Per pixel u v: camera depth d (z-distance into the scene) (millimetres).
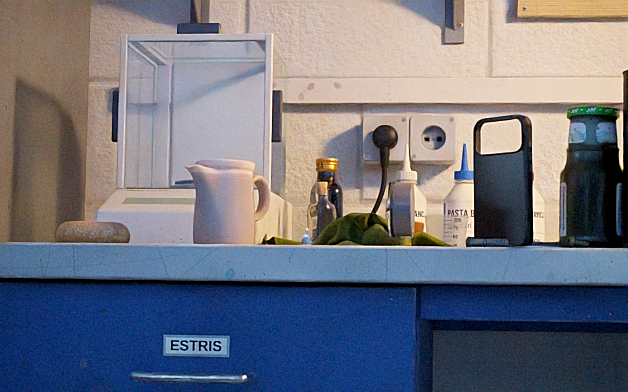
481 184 1658
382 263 1536
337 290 1574
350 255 1541
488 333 2229
